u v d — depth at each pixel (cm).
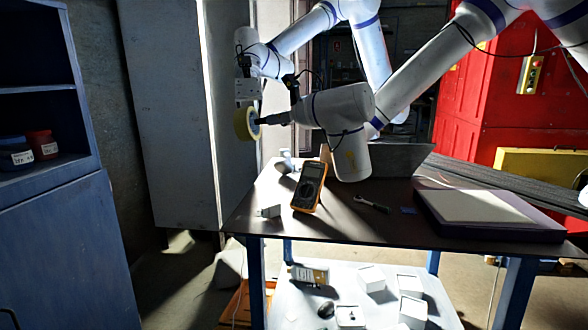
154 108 186.6
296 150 313.4
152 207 210.8
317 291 146.0
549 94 191.4
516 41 185.8
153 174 202.0
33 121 109.5
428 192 100.8
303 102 75.7
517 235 79.1
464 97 231.7
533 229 78.3
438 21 785.7
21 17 97.6
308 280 149.5
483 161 211.6
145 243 218.5
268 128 291.6
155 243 229.4
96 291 109.5
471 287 180.7
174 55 174.2
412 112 477.9
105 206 112.3
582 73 184.8
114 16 180.1
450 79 258.6
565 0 57.1
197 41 169.7
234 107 160.6
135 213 206.2
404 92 80.3
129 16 171.0
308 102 75.0
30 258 84.9
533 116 197.7
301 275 150.1
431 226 87.8
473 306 166.2
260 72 101.2
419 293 136.3
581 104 191.3
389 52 826.7
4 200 79.6
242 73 98.8
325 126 75.5
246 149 160.4
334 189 115.5
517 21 182.4
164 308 166.5
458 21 74.6
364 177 75.6
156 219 213.6
